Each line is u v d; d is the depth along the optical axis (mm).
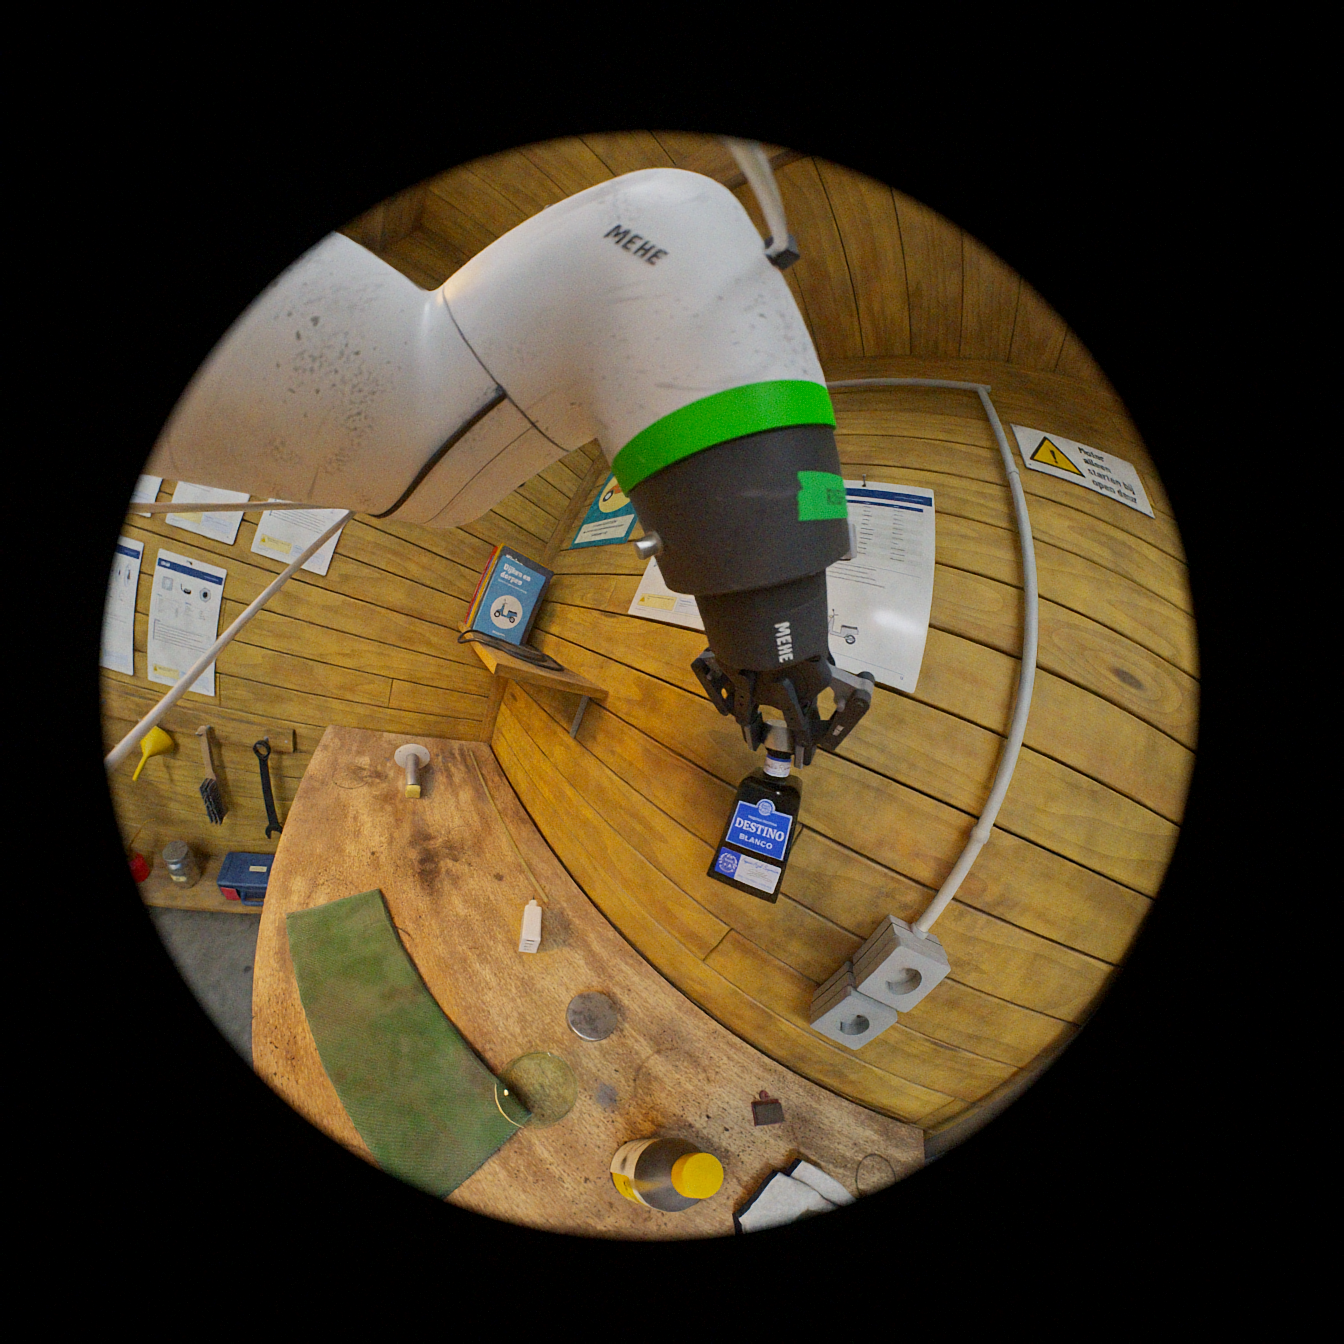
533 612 647
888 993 92
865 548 246
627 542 555
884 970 107
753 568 80
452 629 635
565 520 752
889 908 158
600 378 51
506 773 704
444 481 73
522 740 667
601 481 743
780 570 77
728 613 111
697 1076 113
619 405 56
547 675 377
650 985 248
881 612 230
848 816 221
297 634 291
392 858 254
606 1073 107
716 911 277
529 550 713
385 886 207
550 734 582
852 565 256
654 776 388
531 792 596
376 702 498
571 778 507
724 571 85
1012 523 112
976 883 105
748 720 199
